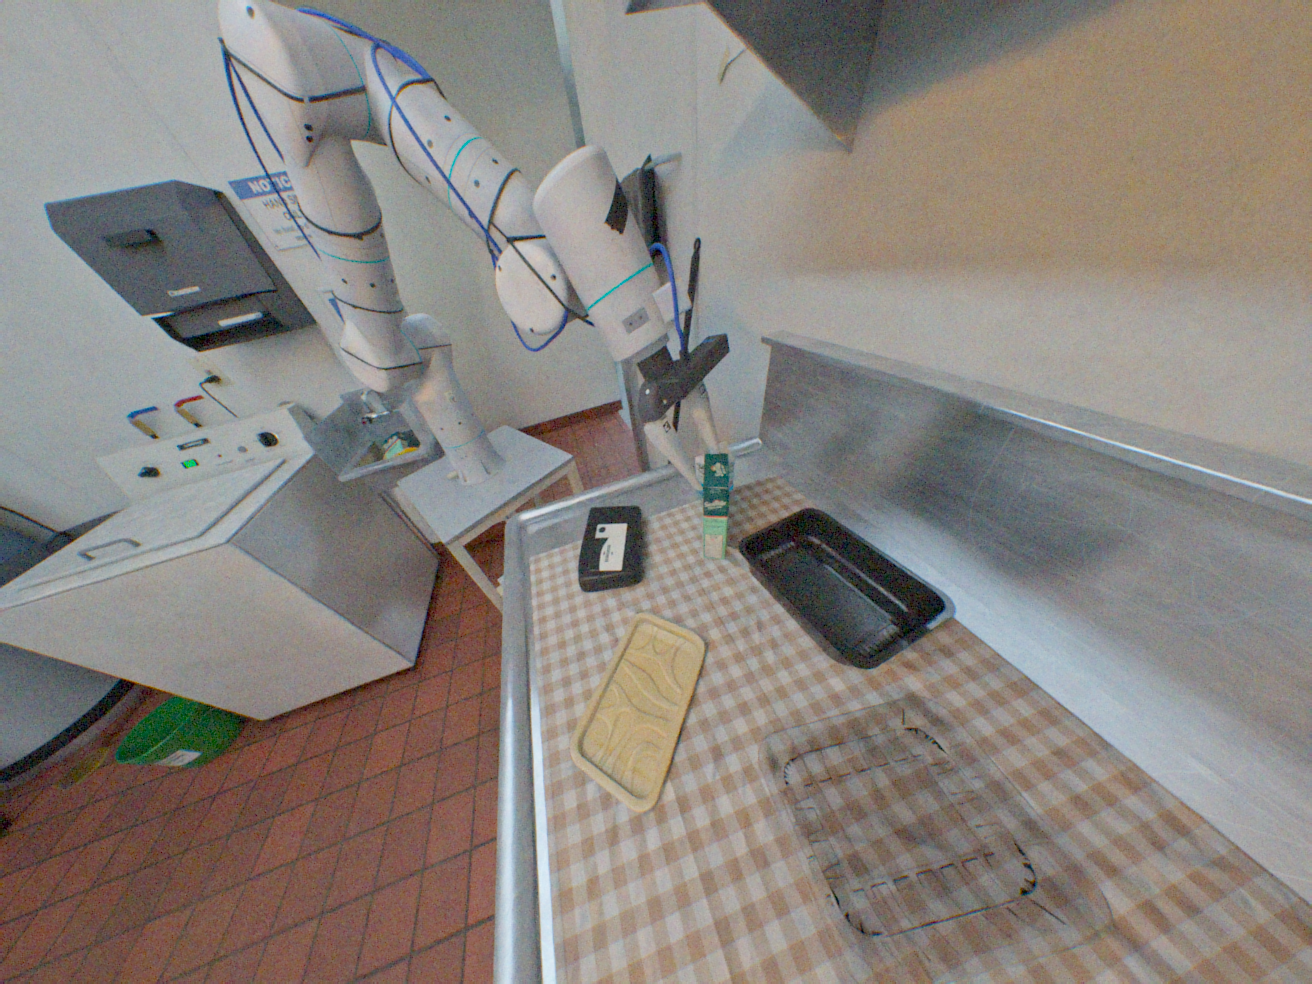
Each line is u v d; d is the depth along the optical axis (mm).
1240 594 250
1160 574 284
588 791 356
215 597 945
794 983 247
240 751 1292
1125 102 247
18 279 938
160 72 812
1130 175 254
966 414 384
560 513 737
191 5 773
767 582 456
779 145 538
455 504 840
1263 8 197
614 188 318
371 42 413
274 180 958
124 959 908
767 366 738
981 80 311
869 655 405
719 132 658
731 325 823
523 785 356
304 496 1139
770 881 286
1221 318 237
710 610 493
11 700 1294
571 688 442
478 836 973
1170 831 269
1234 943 229
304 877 972
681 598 517
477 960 799
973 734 336
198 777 1245
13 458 1164
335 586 1148
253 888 973
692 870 299
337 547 1210
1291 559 227
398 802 1072
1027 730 331
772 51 358
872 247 449
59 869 1097
